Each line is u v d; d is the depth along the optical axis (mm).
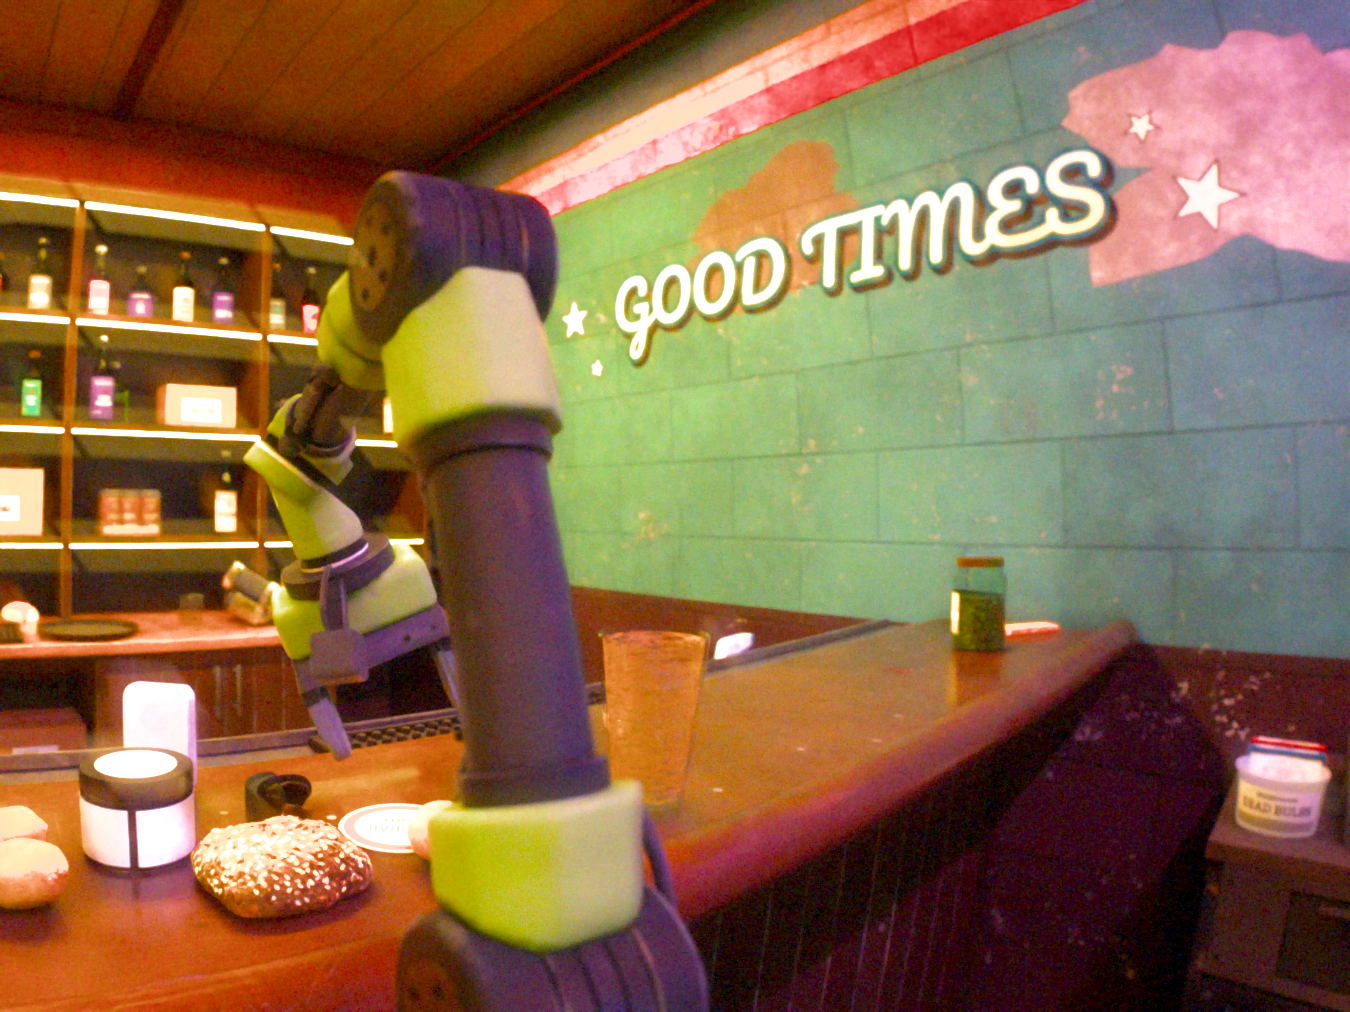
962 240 1352
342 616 408
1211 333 932
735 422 1894
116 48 2302
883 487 1520
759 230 1823
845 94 1579
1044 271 1202
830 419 1646
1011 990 1110
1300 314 801
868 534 1547
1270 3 781
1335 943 478
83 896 436
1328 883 476
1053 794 1124
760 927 862
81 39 2233
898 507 1486
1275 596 827
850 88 1566
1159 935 898
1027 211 1224
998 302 1289
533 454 251
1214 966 569
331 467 432
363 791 645
